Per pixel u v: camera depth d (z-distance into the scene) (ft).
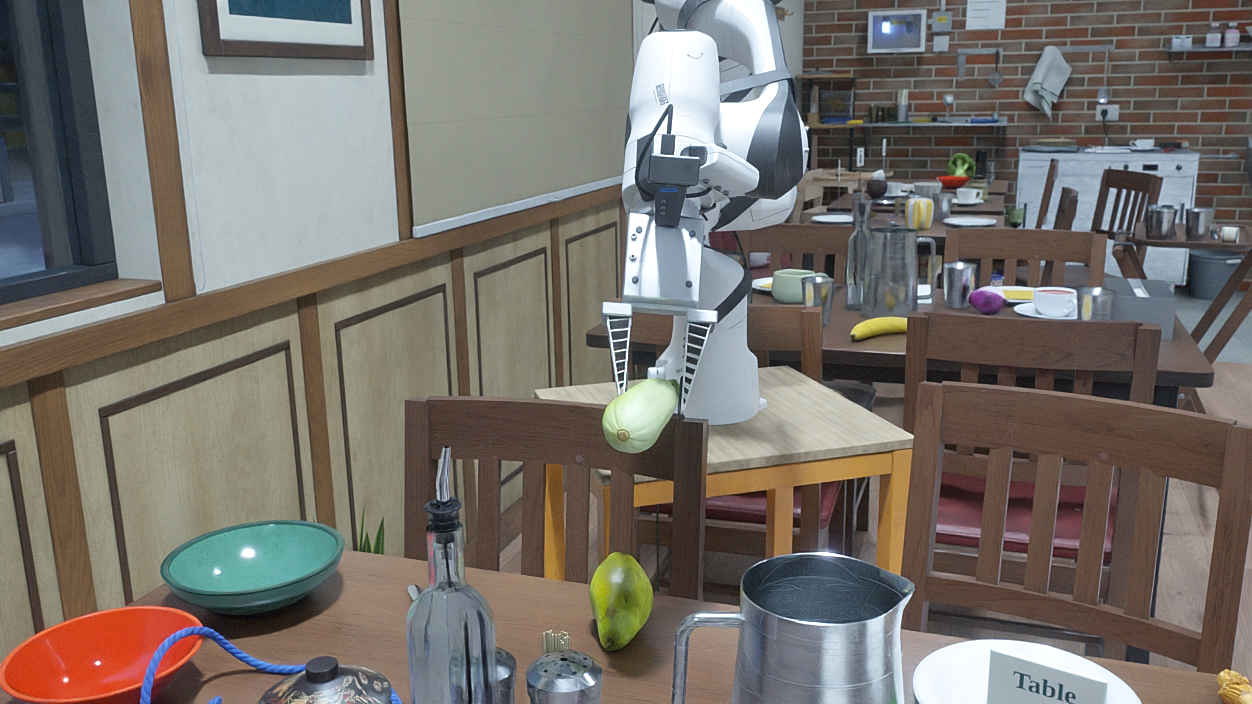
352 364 7.448
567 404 4.417
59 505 5.150
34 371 4.910
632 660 3.235
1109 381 6.435
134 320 5.460
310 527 3.861
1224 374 15.254
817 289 7.507
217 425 6.185
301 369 6.903
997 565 4.613
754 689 2.269
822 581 2.492
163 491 5.812
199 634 3.064
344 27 7.053
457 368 8.902
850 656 2.173
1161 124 20.723
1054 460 4.477
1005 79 21.447
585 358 11.684
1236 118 20.285
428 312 8.398
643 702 3.015
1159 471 4.242
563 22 10.447
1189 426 4.134
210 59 5.961
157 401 5.729
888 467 4.987
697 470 4.202
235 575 3.749
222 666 3.243
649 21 13.045
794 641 2.182
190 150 5.627
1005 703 1.929
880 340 7.151
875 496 11.018
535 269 10.279
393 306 7.888
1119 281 7.547
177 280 5.796
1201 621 8.384
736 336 5.204
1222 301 10.719
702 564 4.305
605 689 3.083
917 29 21.760
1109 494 4.369
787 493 6.356
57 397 5.100
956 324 5.965
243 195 6.290
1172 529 10.089
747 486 4.794
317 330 7.020
